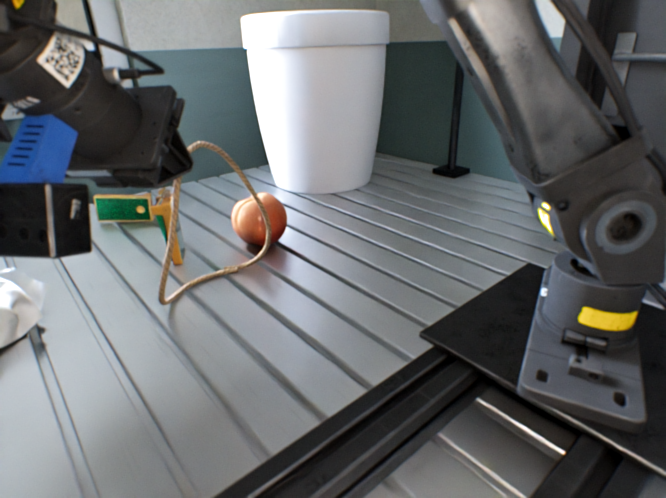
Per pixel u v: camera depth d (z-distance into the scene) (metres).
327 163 0.821
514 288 0.427
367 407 0.302
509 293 0.419
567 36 1.083
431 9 0.258
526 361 0.316
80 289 0.543
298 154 0.816
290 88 0.754
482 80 0.259
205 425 0.342
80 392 0.379
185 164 0.428
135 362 0.413
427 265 0.578
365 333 0.457
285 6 1.264
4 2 0.249
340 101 0.765
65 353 0.429
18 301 0.459
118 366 0.427
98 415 0.355
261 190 0.893
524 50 0.239
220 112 1.227
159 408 0.360
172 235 0.435
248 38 0.765
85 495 0.304
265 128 0.839
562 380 0.298
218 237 0.697
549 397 0.287
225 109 1.234
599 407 0.275
